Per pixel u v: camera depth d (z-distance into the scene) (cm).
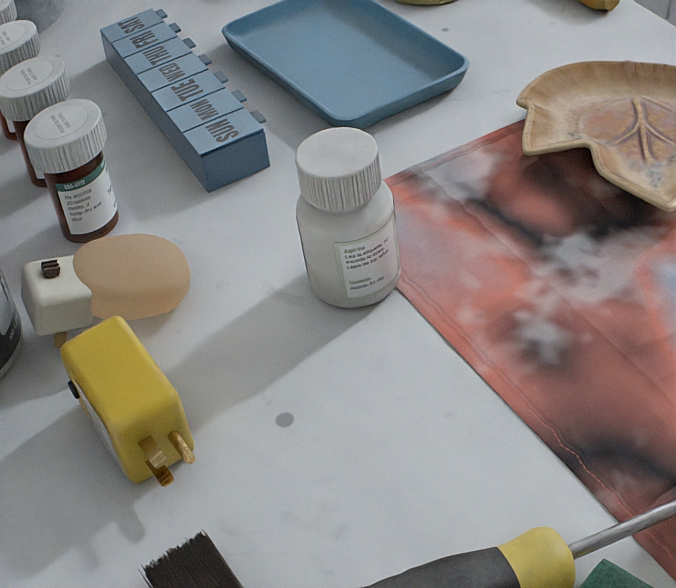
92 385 42.6
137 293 47.6
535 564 39.2
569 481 44.6
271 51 63.9
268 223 54.2
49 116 49.4
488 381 47.7
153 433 42.7
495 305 50.5
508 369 48.1
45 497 44.1
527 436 46.0
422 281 51.4
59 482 44.5
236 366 48.4
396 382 47.8
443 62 62.1
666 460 45.1
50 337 49.7
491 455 45.4
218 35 66.0
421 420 46.5
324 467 45.0
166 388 42.5
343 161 44.8
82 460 45.3
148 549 42.6
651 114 58.5
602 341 49.1
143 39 61.5
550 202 55.0
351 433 46.1
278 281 51.7
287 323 50.0
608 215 54.3
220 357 48.7
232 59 64.1
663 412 46.6
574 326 49.6
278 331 49.7
